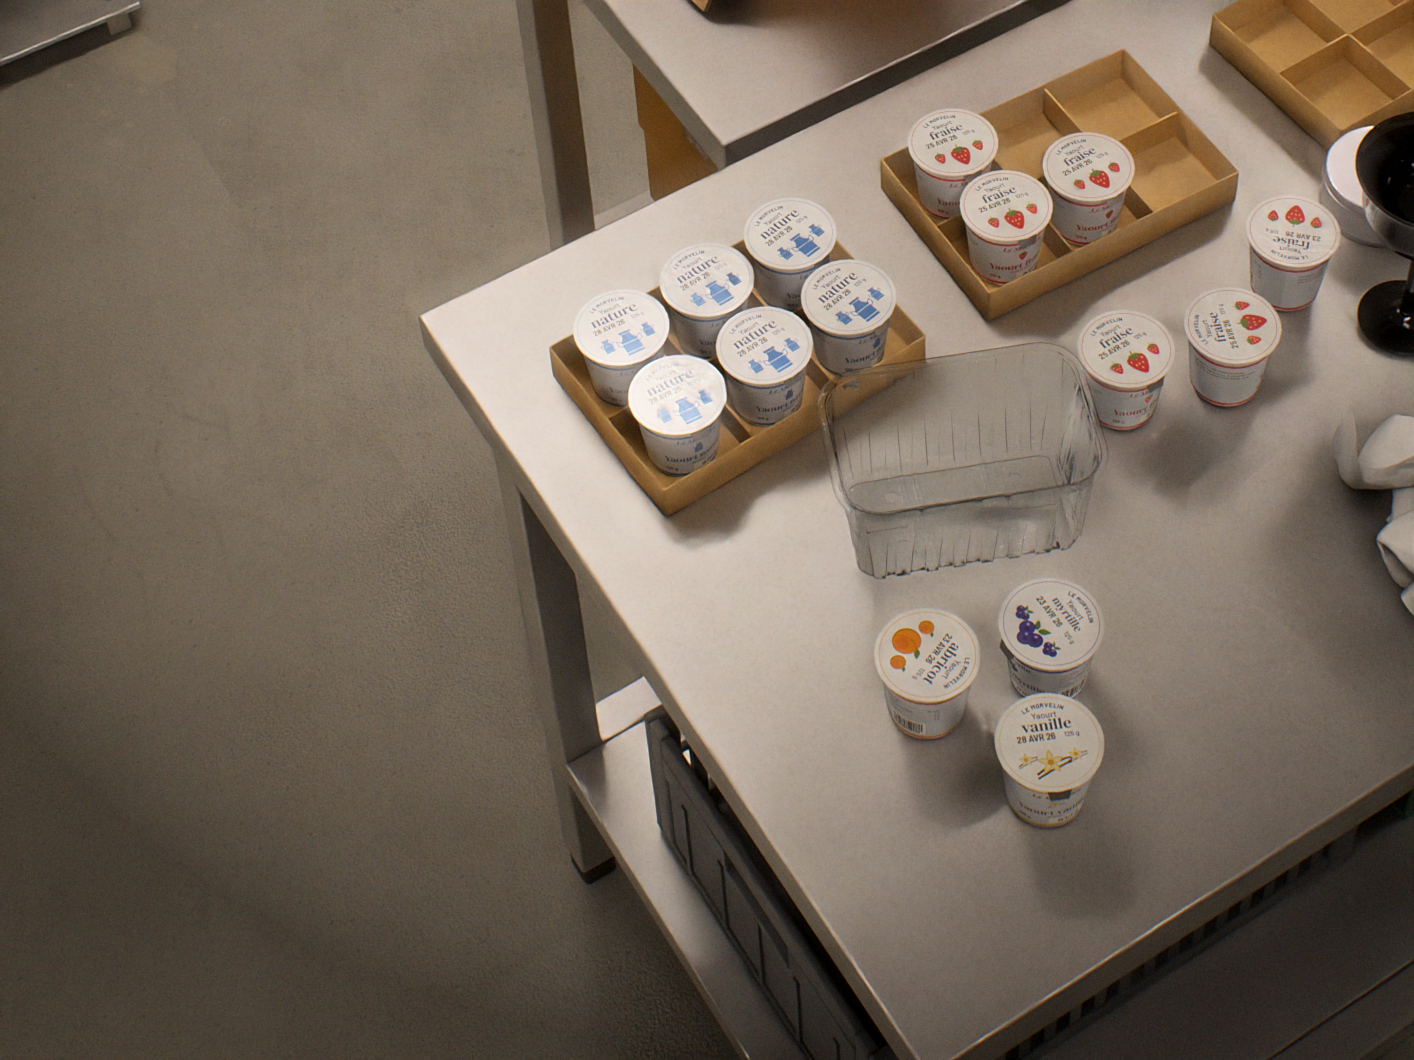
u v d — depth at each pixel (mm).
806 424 1963
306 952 2605
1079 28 2258
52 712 2796
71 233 3254
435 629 2854
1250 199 2121
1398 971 2307
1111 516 1917
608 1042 2535
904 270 2080
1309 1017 2279
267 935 2618
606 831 2417
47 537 2948
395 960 2597
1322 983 2300
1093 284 2066
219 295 3181
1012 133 2174
